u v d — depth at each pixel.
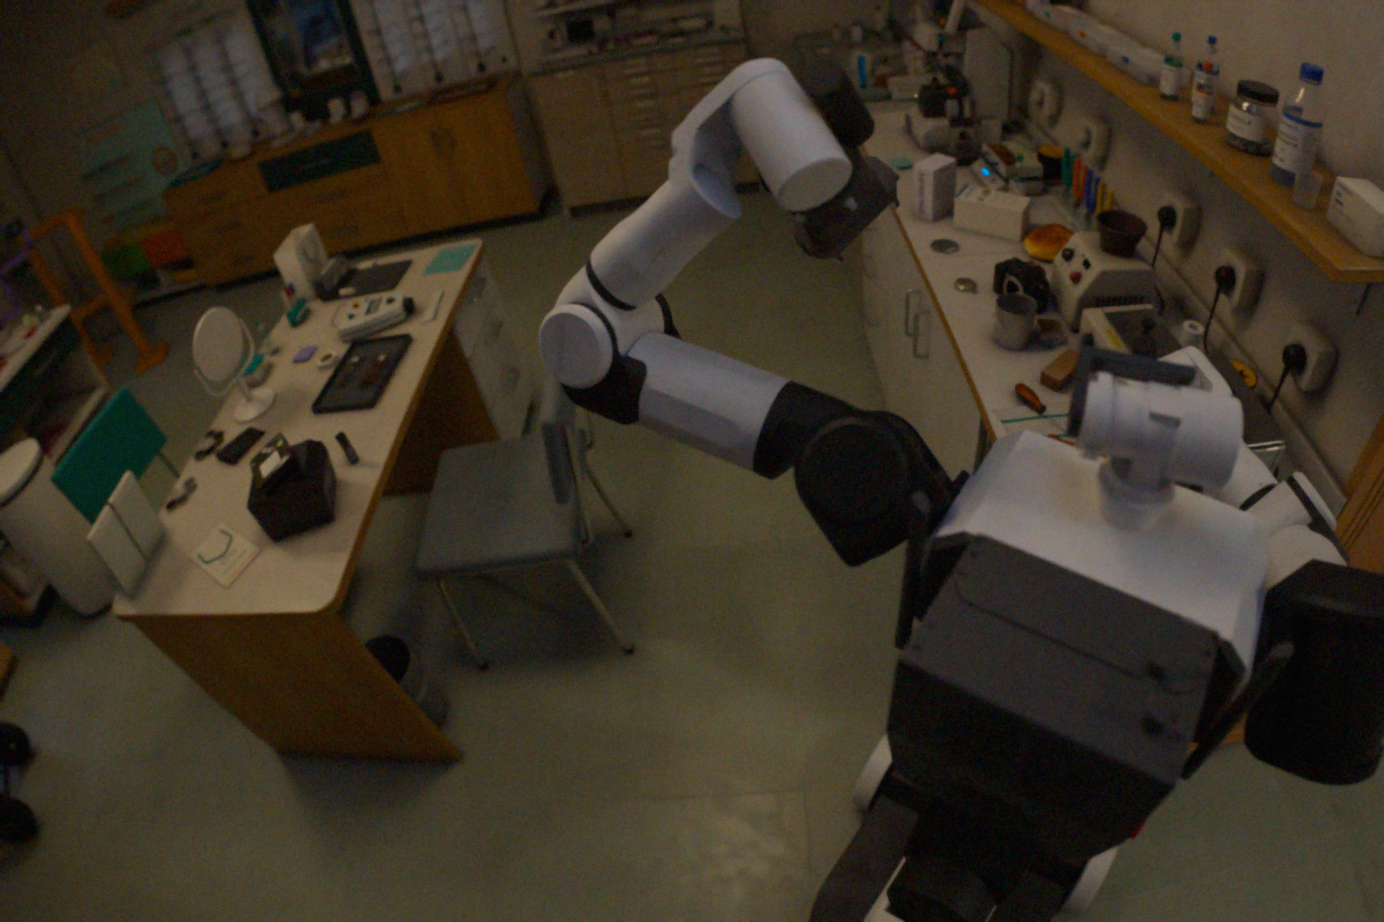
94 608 2.356
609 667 2.031
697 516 2.391
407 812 1.759
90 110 3.641
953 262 1.620
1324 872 1.260
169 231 4.056
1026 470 0.575
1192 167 1.281
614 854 1.642
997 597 0.489
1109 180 1.671
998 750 0.459
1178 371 0.464
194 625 1.430
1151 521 0.509
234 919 1.530
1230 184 0.877
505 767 1.838
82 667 2.195
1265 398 1.142
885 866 1.393
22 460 2.033
